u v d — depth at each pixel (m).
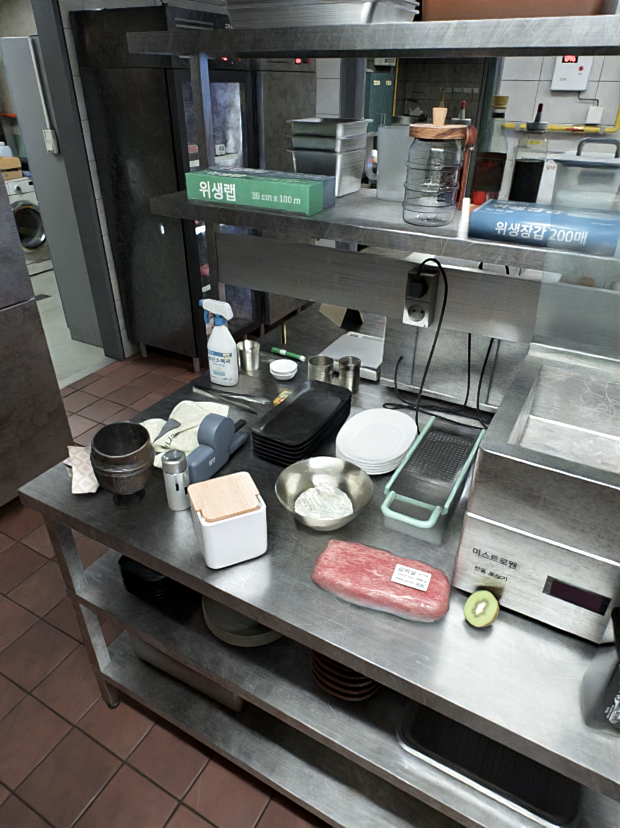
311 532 1.093
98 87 2.844
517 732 0.761
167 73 2.616
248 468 1.270
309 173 1.305
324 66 3.540
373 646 0.874
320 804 1.258
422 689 0.818
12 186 4.800
